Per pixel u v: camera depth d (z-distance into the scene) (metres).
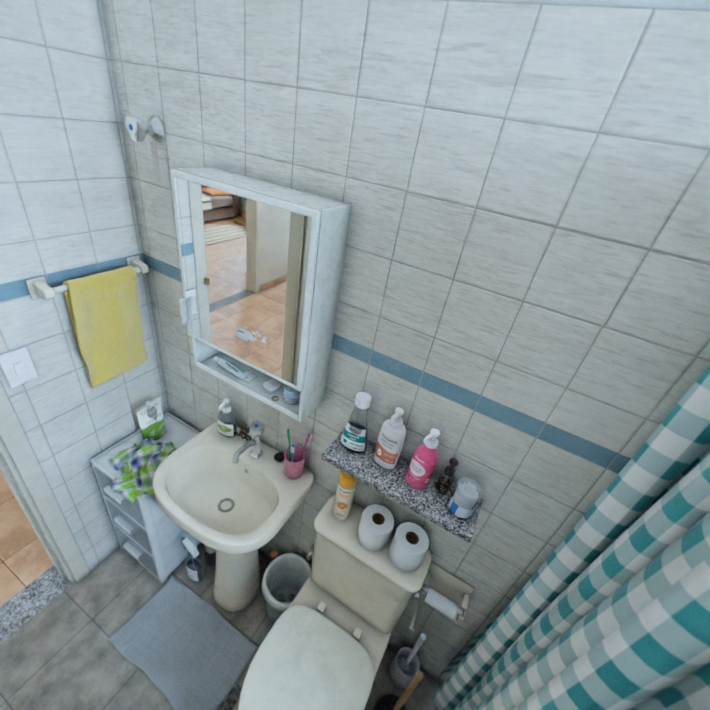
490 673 0.985
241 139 0.916
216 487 1.379
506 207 0.693
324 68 0.750
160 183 1.122
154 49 0.932
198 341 1.181
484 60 0.619
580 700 0.551
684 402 0.578
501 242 0.723
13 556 1.689
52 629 1.486
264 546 1.825
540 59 0.584
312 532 1.541
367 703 1.439
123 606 1.586
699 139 0.536
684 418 0.579
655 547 0.580
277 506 1.213
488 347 0.825
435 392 0.946
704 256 0.586
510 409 0.862
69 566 1.560
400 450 1.014
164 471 1.259
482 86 0.635
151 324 1.462
